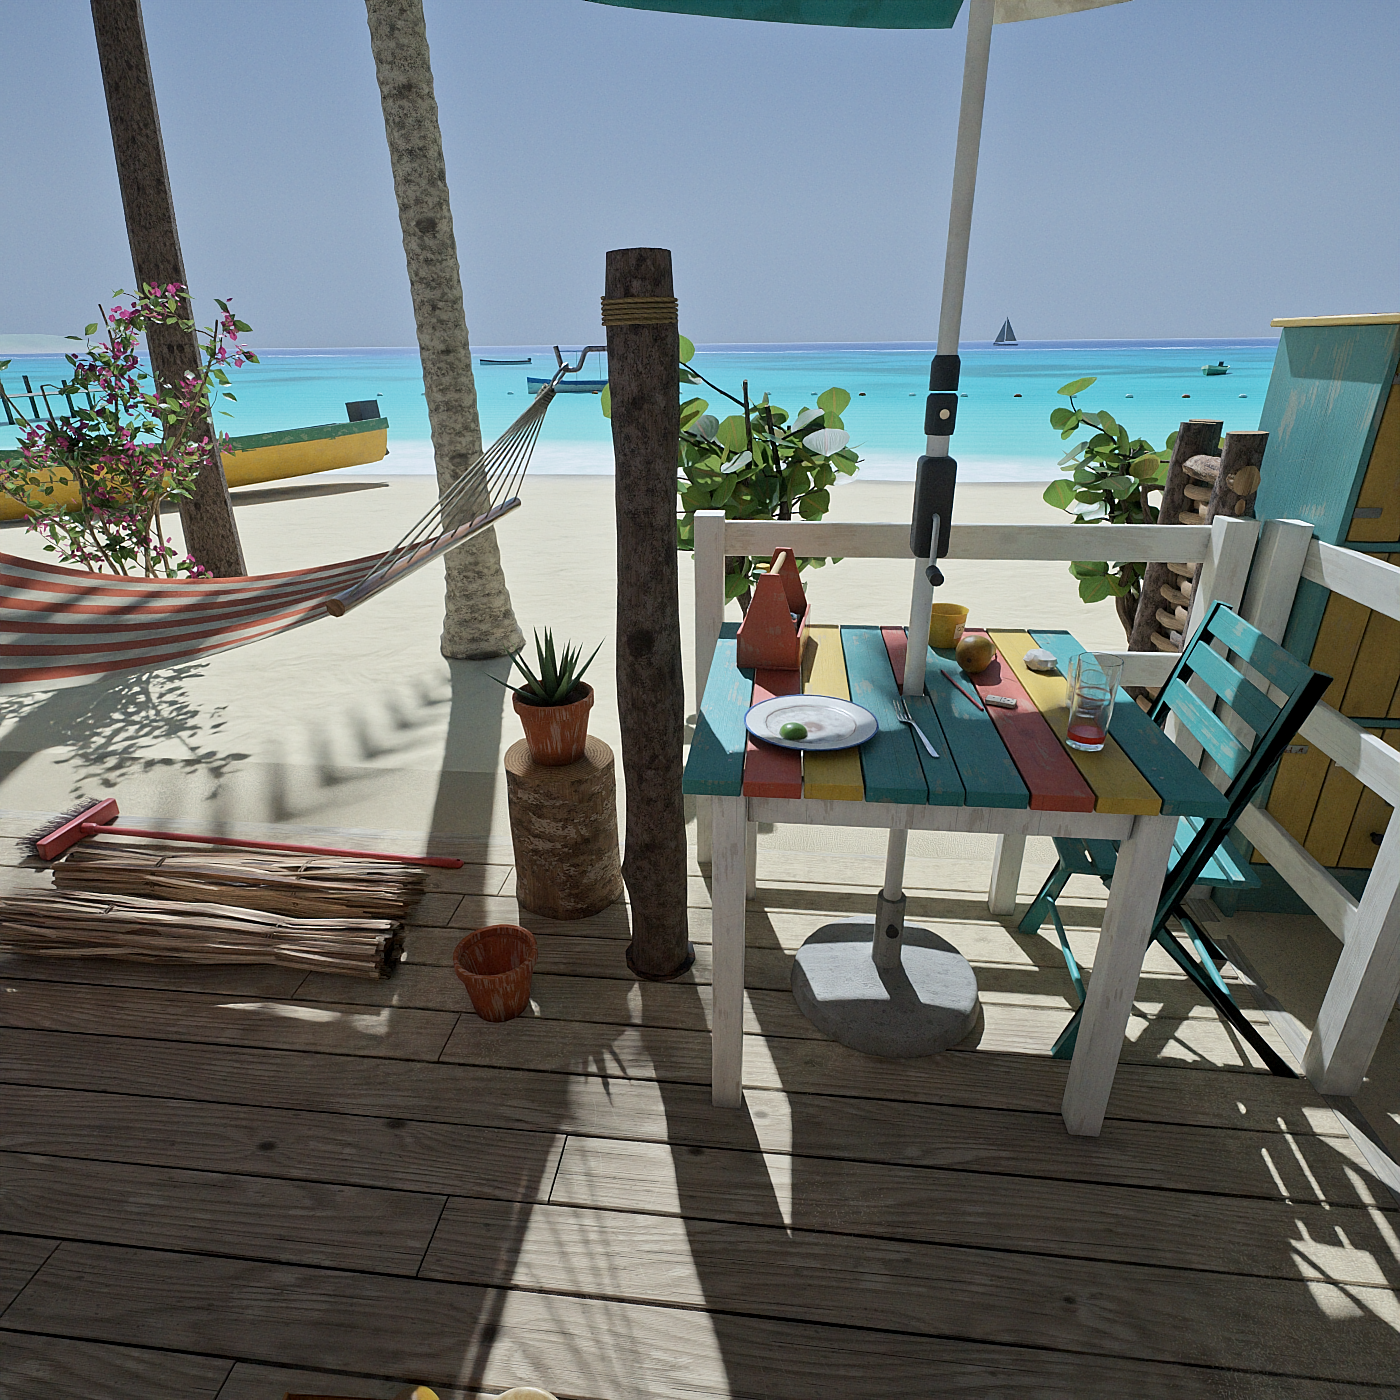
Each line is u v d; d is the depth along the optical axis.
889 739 1.413
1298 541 1.832
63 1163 1.521
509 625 4.035
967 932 2.088
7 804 2.737
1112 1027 1.440
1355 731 1.669
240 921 1.969
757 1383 1.188
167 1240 1.388
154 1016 1.854
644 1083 1.673
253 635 1.464
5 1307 1.293
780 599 1.655
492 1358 1.221
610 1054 1.741
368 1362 1.218
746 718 1.460
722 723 1.479
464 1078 1.689
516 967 1.902
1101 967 1.418
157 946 1.930
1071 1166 1.495
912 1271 1.329
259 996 1.913
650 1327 1.258
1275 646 1.471
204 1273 1.338
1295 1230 1.384
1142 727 1.447
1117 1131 1.560
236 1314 1.280
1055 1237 1.377
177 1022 1.837
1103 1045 1.457
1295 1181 1.464
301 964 1.919
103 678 1.422
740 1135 1.561
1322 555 1.790
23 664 1.587
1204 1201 1.432
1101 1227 1.392
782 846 2.462
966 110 1.238
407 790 2.796
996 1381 1.188
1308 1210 1.415
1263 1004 1.853
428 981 1.947
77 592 2.052
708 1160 1.513
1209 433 2.089
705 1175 1.486
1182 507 2.151
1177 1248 1.358
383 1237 1.389
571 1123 1.588
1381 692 1.868
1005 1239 1.375
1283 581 1.868
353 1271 1.342
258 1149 1.543
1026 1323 1.257
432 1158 1.522
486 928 1.886
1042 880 2.286
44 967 2.005
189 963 1.978
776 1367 1.207
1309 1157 1.507
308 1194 1.461
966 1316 1.267
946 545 1.455
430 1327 1.261
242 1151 1.539
